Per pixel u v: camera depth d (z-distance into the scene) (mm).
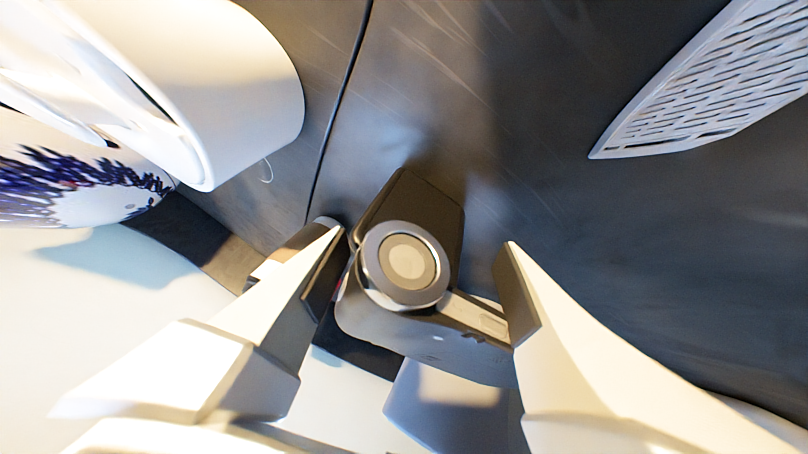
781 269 91
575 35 59
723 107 60
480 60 71
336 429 292
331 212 189
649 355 168
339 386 336
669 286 111
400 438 328
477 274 177
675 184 77
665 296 117
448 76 81
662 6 55
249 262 352
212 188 92
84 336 226
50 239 255
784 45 53
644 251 100
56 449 199
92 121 66
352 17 75
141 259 275
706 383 169
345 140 128
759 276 95
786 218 79
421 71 83
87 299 239
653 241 95
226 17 74
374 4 70
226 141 77
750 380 148
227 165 87
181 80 58
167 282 277
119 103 61
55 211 161
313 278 50
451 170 117
